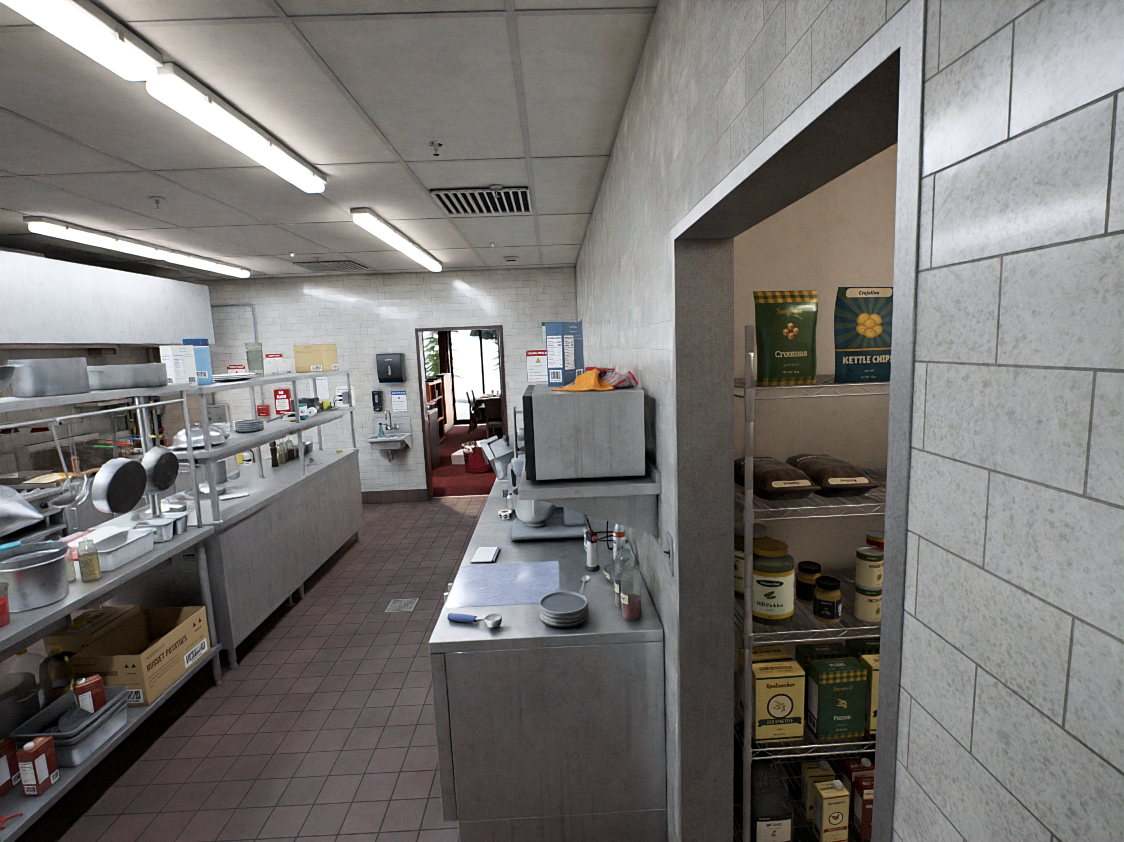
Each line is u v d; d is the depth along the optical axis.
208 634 3.106
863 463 2.130
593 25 1.611
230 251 4.822
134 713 2.577
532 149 2.620
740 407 2.084
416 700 2.989
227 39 1.600
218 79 1.830
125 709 2.496
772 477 1.739
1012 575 0.406
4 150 2.338
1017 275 0.390
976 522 0.440
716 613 1.577
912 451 0.516
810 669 1.816
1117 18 0.313
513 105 2.130
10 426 2.022
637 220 2.014
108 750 2.364
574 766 1.883
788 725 1.787
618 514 1.865
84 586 2.339
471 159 2.720
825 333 2.060
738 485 2.123
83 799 2.375
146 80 1.737
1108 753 0.337
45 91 1.850
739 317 2.041
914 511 0.517
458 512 6.405
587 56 1.785
